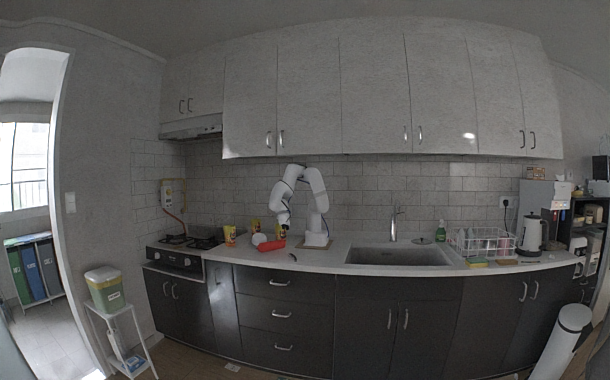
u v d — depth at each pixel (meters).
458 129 1.191
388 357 1.125
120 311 1.008
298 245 1.499
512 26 1.006
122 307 1.045
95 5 0.708
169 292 1.462
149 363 1.120
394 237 1.549
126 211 1.419
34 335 0.774
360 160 1.651
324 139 1.379
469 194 1.481
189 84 1.585
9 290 0.801
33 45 0.429
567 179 1.219
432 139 1.233
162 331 1.538
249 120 1.484
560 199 0.952
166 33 1.279
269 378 1.335
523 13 0.817
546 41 0.966
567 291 0.828
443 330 1.045
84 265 1.052
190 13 1.124
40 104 1.531
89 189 1.127
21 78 0.764
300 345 1.244
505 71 1.075
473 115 1.161
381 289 1.113
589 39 0.465
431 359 1.067
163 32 1.258
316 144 1.393
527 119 1.067
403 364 1.107
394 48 1.236
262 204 1.851
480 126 1.155
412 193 1.581
